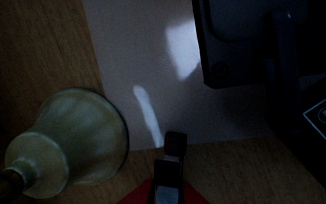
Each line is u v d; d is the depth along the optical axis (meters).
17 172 0.151
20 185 0.149
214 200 0.209
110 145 0.199
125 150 0.208
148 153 0.212
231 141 0.196
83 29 0.202
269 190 0.198
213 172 0.204
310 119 0.156
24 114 0.229
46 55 0.213
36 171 0.160
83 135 0.184
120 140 0.203
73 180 0.178
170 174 0.163
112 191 0.227
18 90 0.225
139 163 0.216
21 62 0.219
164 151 0.199
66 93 0.206
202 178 0.207
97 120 0.196
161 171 0.164
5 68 0.223
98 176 0.209
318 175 0.161
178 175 0.163
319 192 0.191
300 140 0.159
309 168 0.162
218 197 0.208
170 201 0.183
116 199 0.228
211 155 0.202
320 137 0.157
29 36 0.213
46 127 0.174
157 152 0.211
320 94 0.152
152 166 0.214
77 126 0.185
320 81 0.162
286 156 0.190
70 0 0.200
